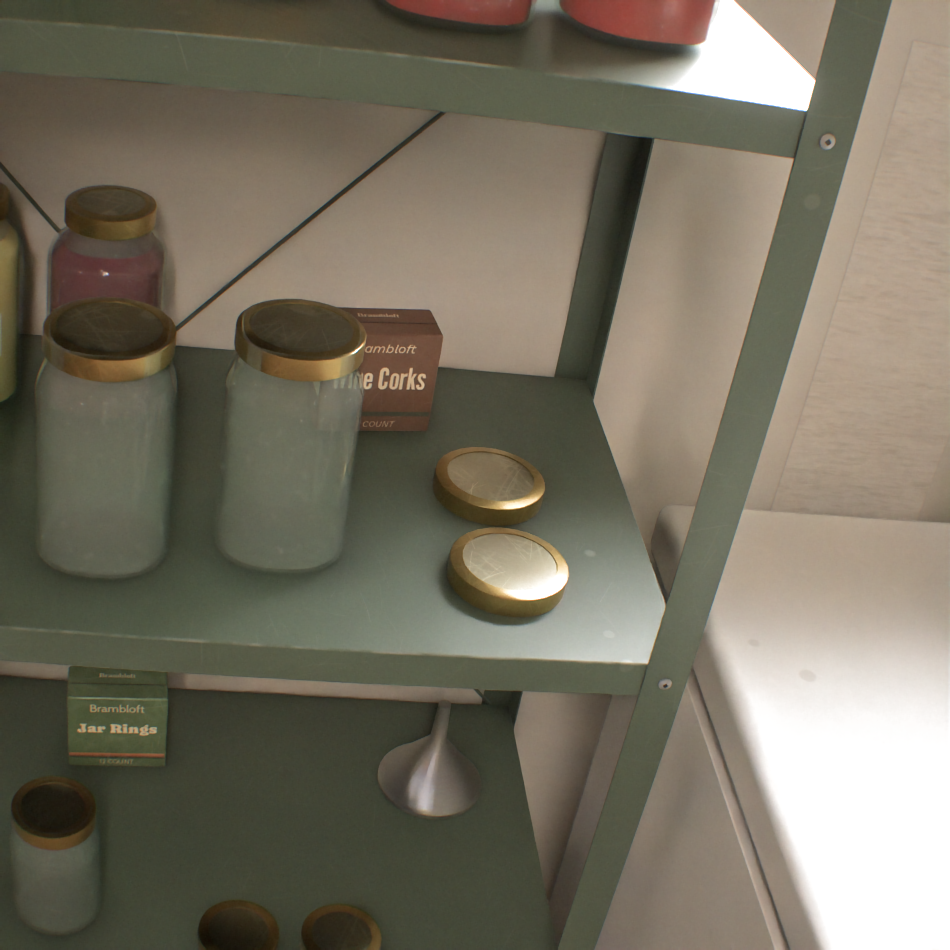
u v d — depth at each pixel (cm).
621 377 133.1
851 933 88.2
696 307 129.9
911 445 141.3
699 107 76.8
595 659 98.3
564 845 167.9
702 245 126.5
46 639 91.6
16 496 102.7
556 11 86.4
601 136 119.7
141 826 130.0
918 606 120.7
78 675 132.5
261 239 121.3
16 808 112.4
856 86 76.8
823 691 108.9
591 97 75.8
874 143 122.7
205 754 139.4
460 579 101.3
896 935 88.5
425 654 96.0
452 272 125.2
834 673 111.0
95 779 133.8
